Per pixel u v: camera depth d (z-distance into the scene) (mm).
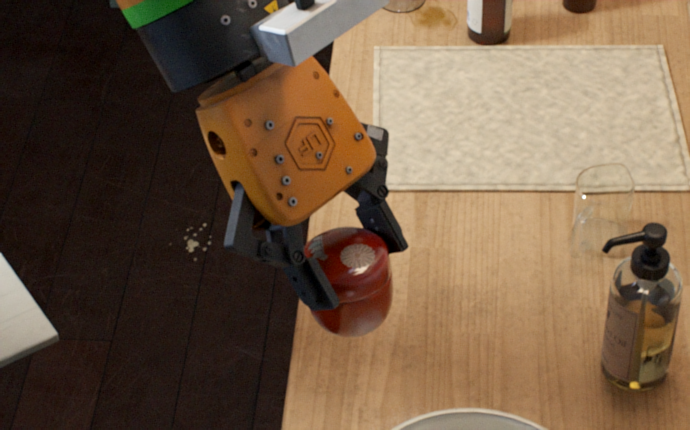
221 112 1083
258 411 2567
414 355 1449
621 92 1703
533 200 1592
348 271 1135
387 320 1480
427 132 1663
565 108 1686
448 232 1562
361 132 1138
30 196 2942
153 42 1081
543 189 1597
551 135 1655
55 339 1691
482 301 1495
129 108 3117
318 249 1156
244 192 1102
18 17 3337
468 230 1563
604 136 1653
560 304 1490
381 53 1760
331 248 1154
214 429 2542
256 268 2797
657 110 1681
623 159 1627
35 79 3188
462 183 1606
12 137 3063
